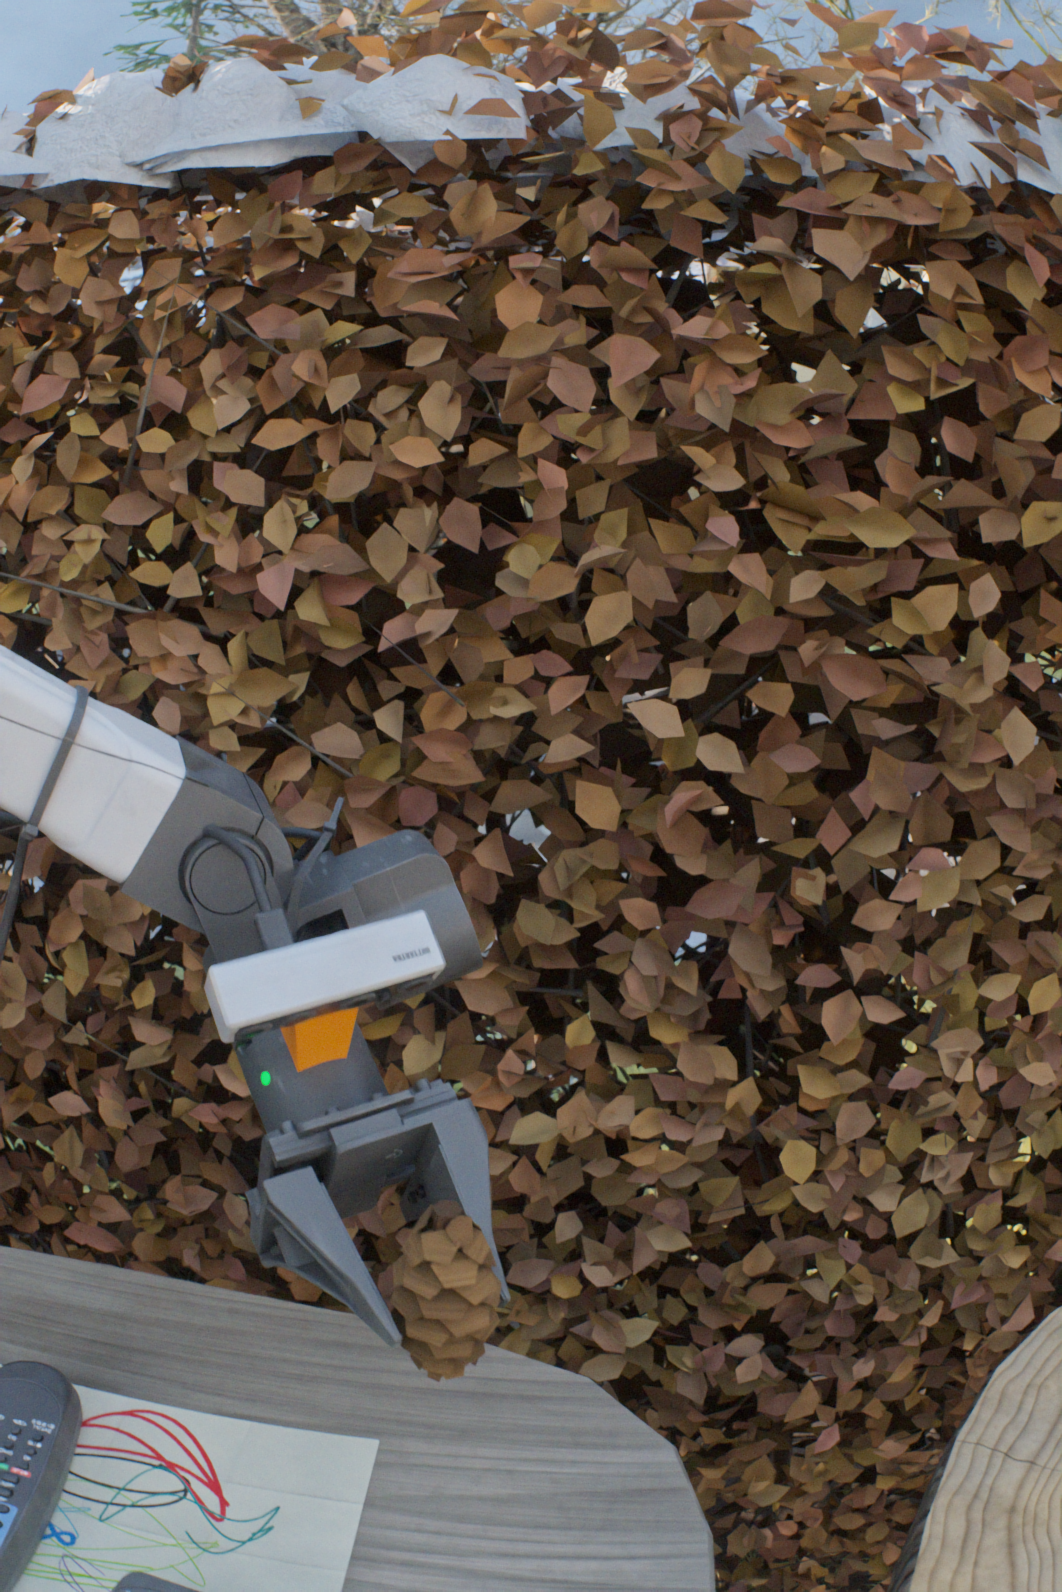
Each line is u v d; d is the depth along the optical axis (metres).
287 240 0.722
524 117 0.658
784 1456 1.474
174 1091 1.137
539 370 0.670
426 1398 0.525
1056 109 0.543
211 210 1.072
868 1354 0.881
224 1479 0.459
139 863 0.473
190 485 0.973
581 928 1.027
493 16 0.638
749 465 0.693
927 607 0.669
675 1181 0.832
